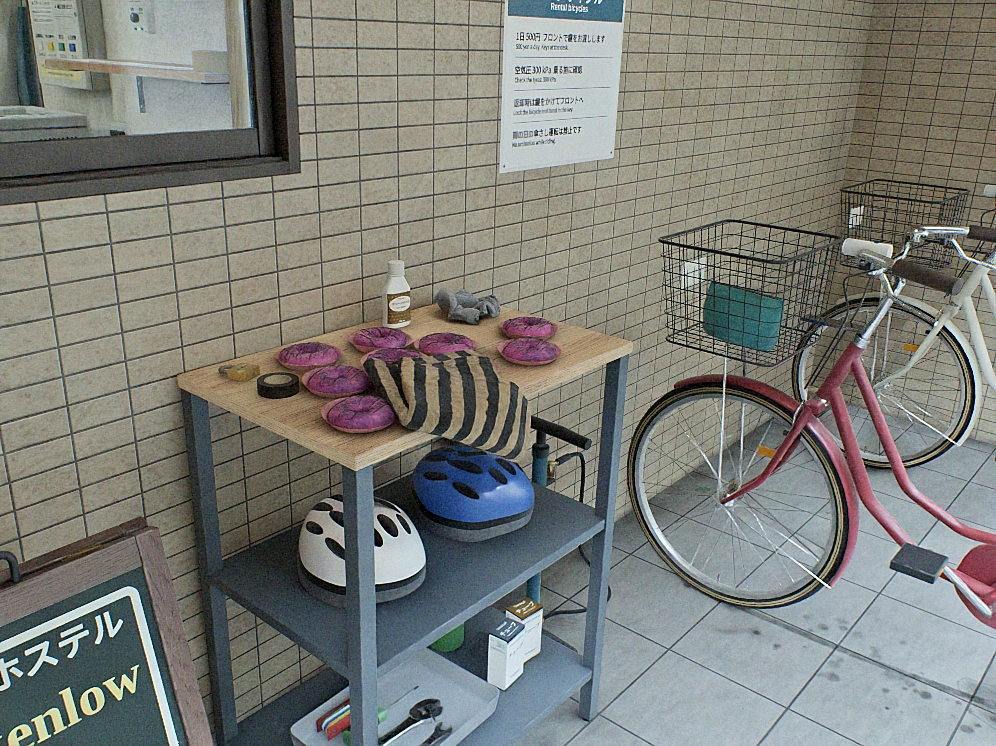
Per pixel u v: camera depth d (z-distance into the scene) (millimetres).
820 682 2066
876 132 3343
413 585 1453
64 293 1254
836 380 1991
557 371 1472
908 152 3288
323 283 1608
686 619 2276
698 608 2322
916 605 2365
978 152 3141
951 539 2691
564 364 1504
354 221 1626
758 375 3309
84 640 1071
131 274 1323
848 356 1958
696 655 2143
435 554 1604
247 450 1573
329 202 1571
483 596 1488
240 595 1471
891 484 3019
